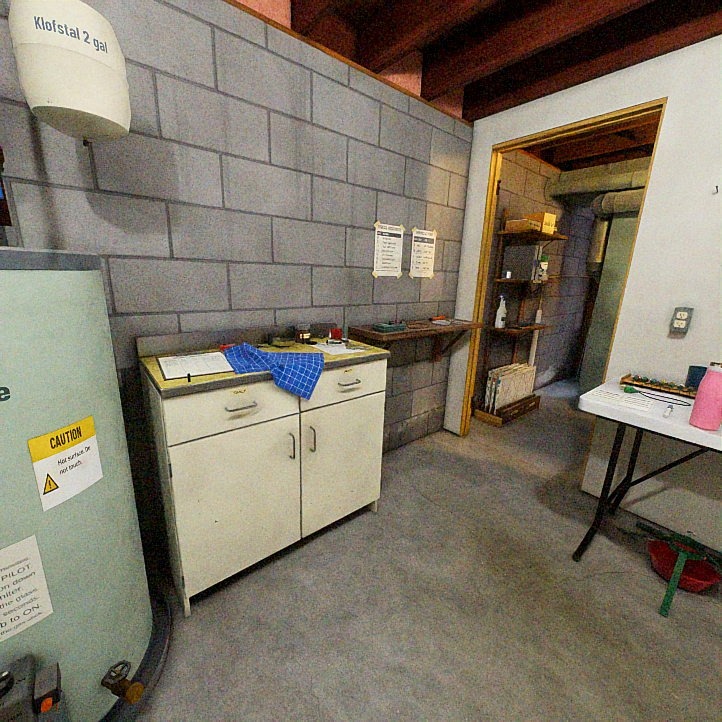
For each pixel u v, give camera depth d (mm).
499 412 2807
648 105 1554
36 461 678
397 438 2382
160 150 1199
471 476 2097
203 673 1038
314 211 1620
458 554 1510
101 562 831
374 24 1635
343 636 1155
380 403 1572
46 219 1056
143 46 1115
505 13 1558
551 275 3389
